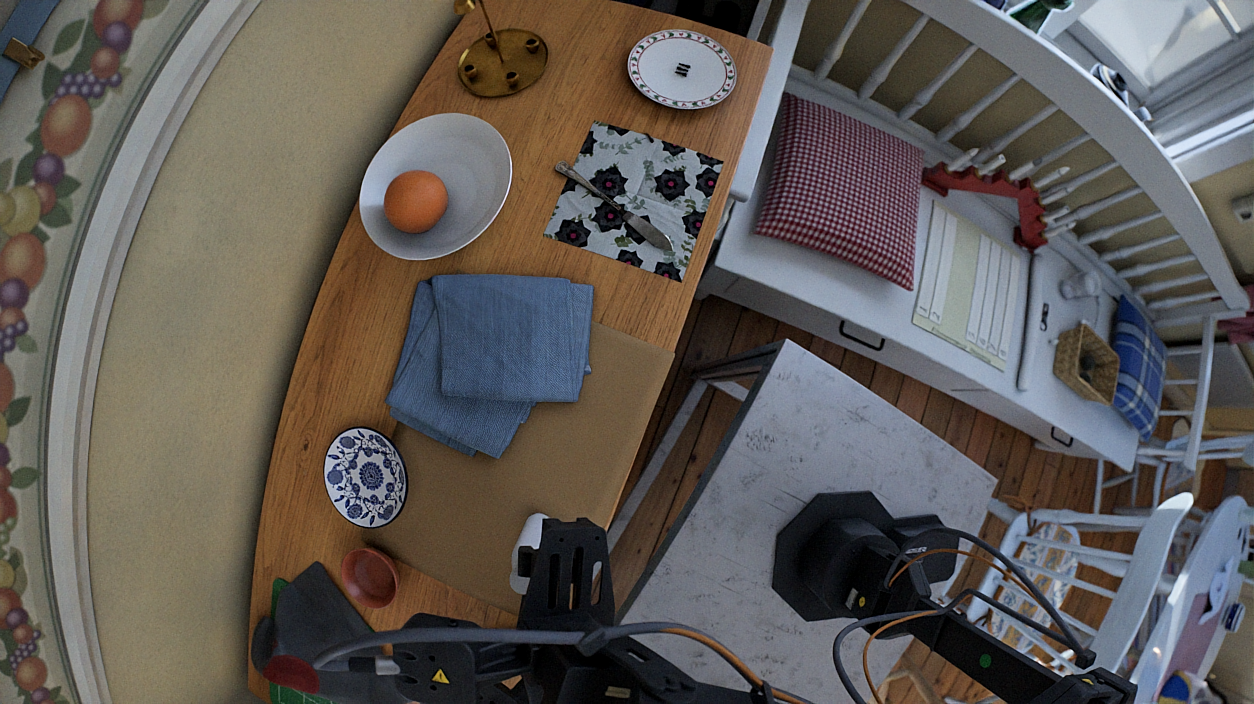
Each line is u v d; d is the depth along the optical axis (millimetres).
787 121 797
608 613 267
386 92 459
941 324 846
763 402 571
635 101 479
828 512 555
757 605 560
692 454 1307
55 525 168
